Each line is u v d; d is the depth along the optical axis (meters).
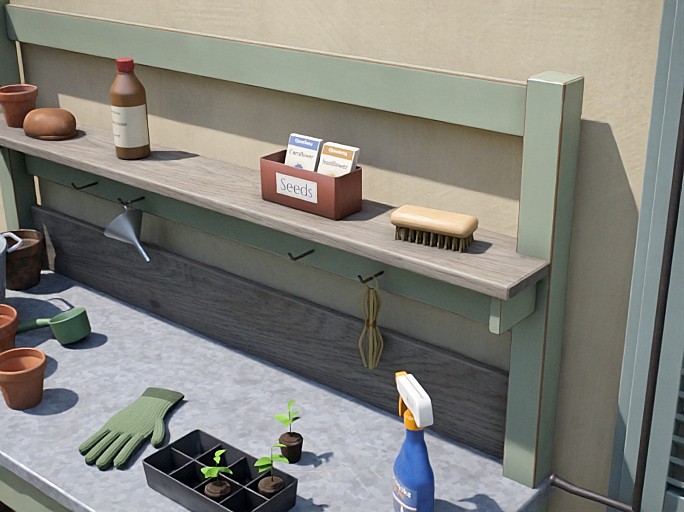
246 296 1.963
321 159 1.649
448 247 1.487
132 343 2.064
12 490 1.779
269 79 1.743
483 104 1.471
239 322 2.003
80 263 2.325
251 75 1.770
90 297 2.278
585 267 1.493
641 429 1.406
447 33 1.527
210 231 1.978
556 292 1.468
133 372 1.949
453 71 1.501
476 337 1.672
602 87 1.387
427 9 1.537
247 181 1.792
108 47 2.013
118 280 2.243
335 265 1.777
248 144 1.895
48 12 2.111
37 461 1.668
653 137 1.329
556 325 1.497
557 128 1.358
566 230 1.444
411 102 1.556
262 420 1.780
